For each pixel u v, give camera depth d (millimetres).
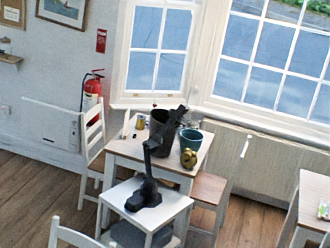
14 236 3215
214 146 3910
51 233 2173
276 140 3704
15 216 3416
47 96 3850
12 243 3150
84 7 3367
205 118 3884
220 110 3883
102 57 3528
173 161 3084
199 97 3880
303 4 3374
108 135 3828
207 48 3678
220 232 3619
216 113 3845
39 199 3641
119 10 3327
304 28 3435
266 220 3860
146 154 2696
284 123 3749
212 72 3807
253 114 3812
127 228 3015
